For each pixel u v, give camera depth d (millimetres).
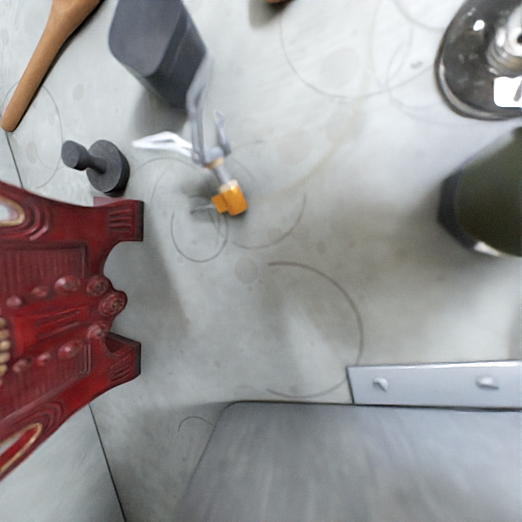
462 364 108
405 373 117
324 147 118
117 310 153
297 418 129
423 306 112
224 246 146
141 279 176
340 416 123
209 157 106
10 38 188
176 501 199
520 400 102
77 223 120
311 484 92
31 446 114
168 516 206
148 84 114
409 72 101
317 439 112
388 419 113
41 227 104
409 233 110
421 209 107
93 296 136
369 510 79
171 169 152
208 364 165
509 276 99
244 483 99
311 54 113
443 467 87
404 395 119
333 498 85
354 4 105
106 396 212
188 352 170
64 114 179
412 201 108
